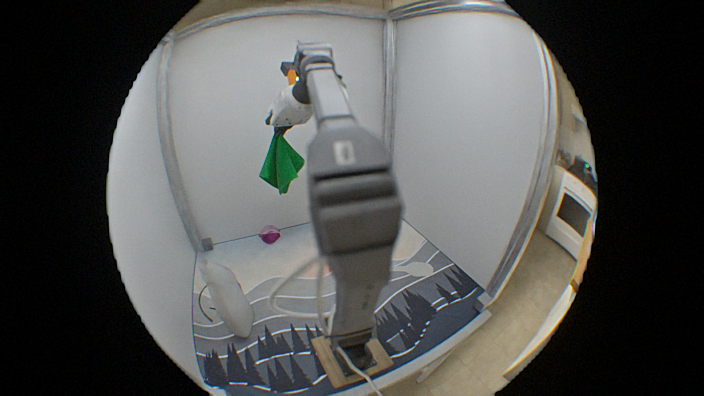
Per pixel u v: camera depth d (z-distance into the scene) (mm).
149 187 415
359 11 597
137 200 333
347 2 907
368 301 250
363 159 221
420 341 461
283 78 650
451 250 708
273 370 382
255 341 449
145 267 304
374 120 858
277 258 733
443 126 637
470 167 579
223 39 496
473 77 483
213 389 242
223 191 718
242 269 674
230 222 775
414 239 825
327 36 639
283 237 836
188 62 473
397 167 913
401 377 378
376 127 875
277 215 852
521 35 280
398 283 641
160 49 325
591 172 1403
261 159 736
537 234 2141
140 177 361
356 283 213
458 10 417
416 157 791
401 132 837
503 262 473
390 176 224
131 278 213
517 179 444
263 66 603
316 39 630
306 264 203
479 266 598
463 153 592
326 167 210
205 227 734
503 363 899
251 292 593
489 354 1029
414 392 903
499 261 525
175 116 532
